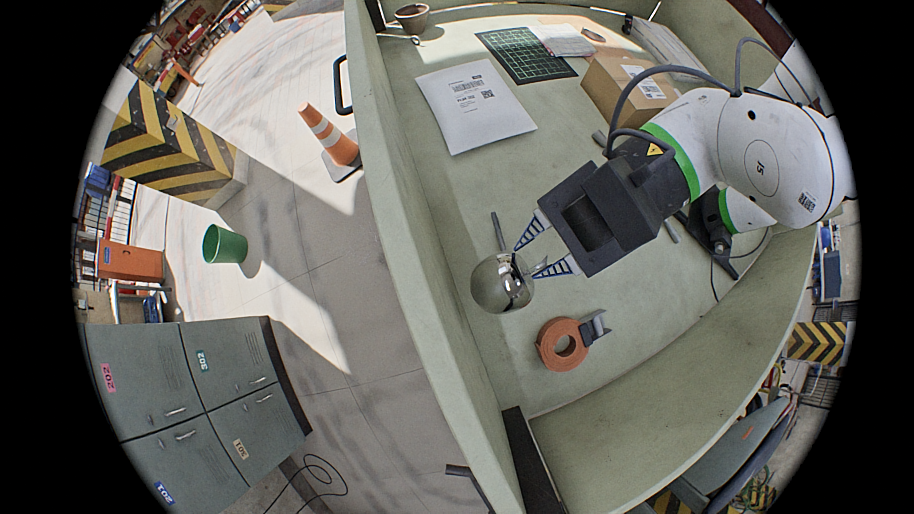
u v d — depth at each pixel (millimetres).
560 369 430
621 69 424
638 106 409
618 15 623
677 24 478
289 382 1021
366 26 297
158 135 357
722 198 393
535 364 467
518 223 501
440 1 556
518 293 287
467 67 525
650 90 417
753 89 63
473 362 282
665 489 612
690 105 141
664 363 392
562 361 432
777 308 213
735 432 463
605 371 459
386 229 176
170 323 394
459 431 157
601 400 398
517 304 295
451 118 502
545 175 513
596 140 515
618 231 161
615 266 487
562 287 484
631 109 422
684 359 356
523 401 457
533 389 460
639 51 582
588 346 435
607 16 615
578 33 539
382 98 256
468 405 160
